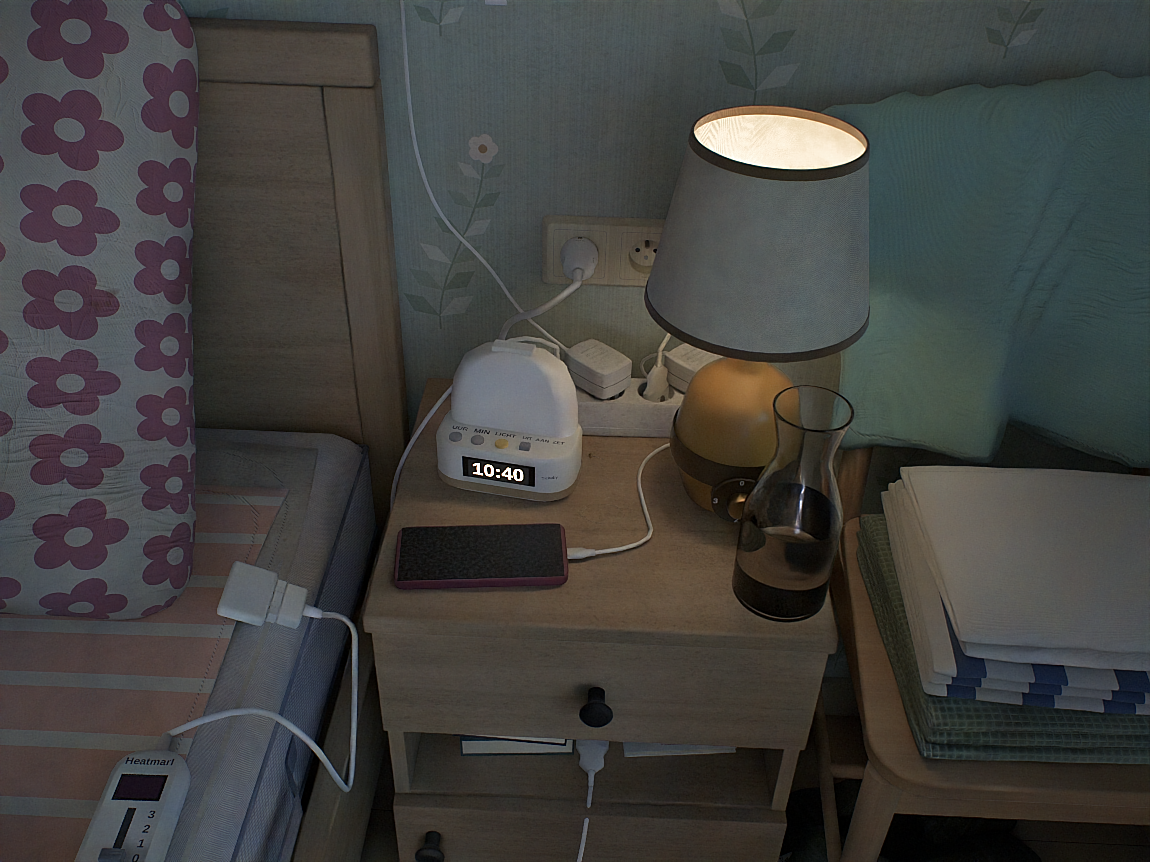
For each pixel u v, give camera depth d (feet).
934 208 3.312
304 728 3.288
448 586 3.086
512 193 3.600
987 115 3.165
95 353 2.940
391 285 3.661
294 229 3.545
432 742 3.749
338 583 3.659
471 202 3.624
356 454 3.911
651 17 3.248
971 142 3.194
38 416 2.890
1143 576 3.077
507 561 3.147
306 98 3.282
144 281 2.985
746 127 3.022
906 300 3.500
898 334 3.580
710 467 3.220
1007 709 3.004
